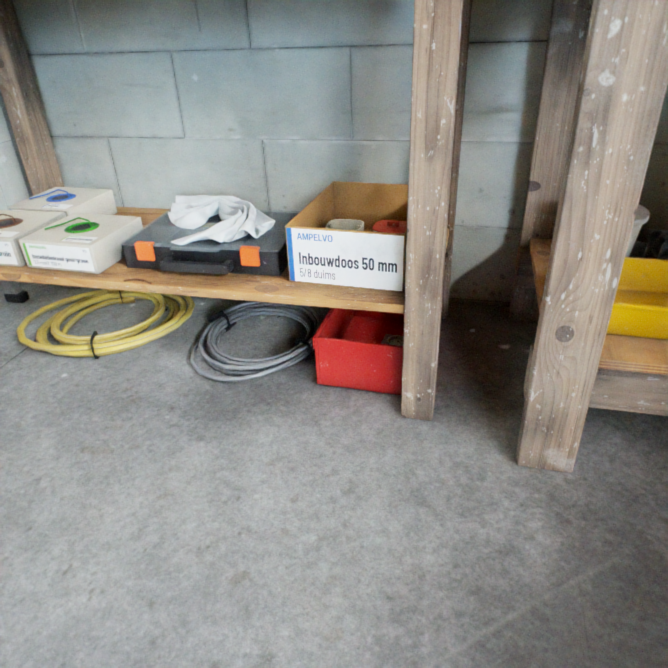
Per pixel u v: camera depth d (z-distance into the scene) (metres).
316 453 0.995
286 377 1.203
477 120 1.238
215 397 1.151
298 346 1.246
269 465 0.973
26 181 1.565
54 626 0.731
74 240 1.118
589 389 0.841
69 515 0.893
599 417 1.050
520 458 0.937
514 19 1.128
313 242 1.002
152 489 0.935
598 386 0.878
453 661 0.673
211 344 1.280
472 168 1.292
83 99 1.443
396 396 1.130
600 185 0.696
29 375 1.248
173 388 1.184
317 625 0.718
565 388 0.850
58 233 1.159
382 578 0.773
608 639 0.688
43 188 1.487
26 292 1.572
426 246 0.886
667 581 0.753
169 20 1.292
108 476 0.965
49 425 1.092
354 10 1.190
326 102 1.298
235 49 1.290
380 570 0.784
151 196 1.536
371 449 0.998
